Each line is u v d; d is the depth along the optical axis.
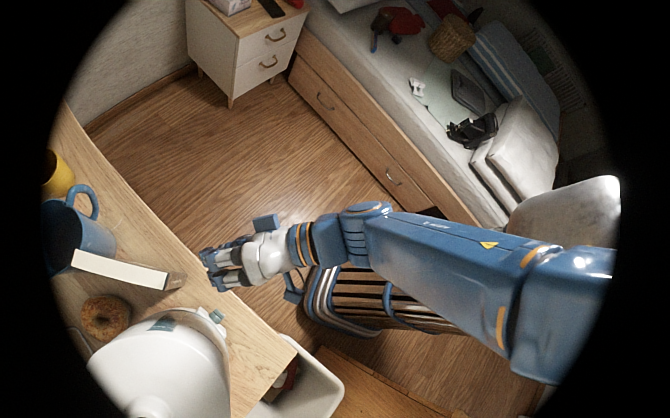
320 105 1.605
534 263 0.126
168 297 0.477
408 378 1.503
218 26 0.962
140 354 0.234
